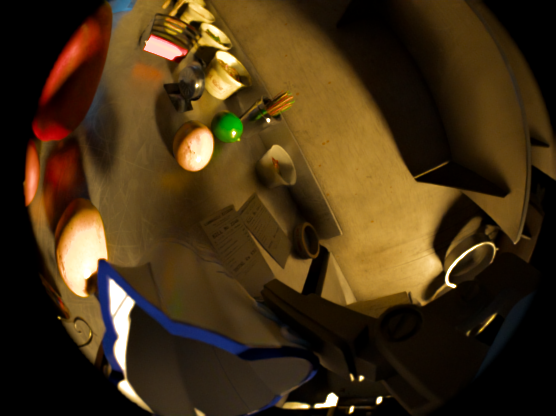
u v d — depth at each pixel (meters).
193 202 0.199
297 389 0.136
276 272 0.284
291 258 0.342
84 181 0.070
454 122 0.218
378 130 0.339
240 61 0.354
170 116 0.198
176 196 0.179
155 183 0.157
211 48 0.275
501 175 0.110
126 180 0.122
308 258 0.378
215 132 0.257
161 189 0.162
